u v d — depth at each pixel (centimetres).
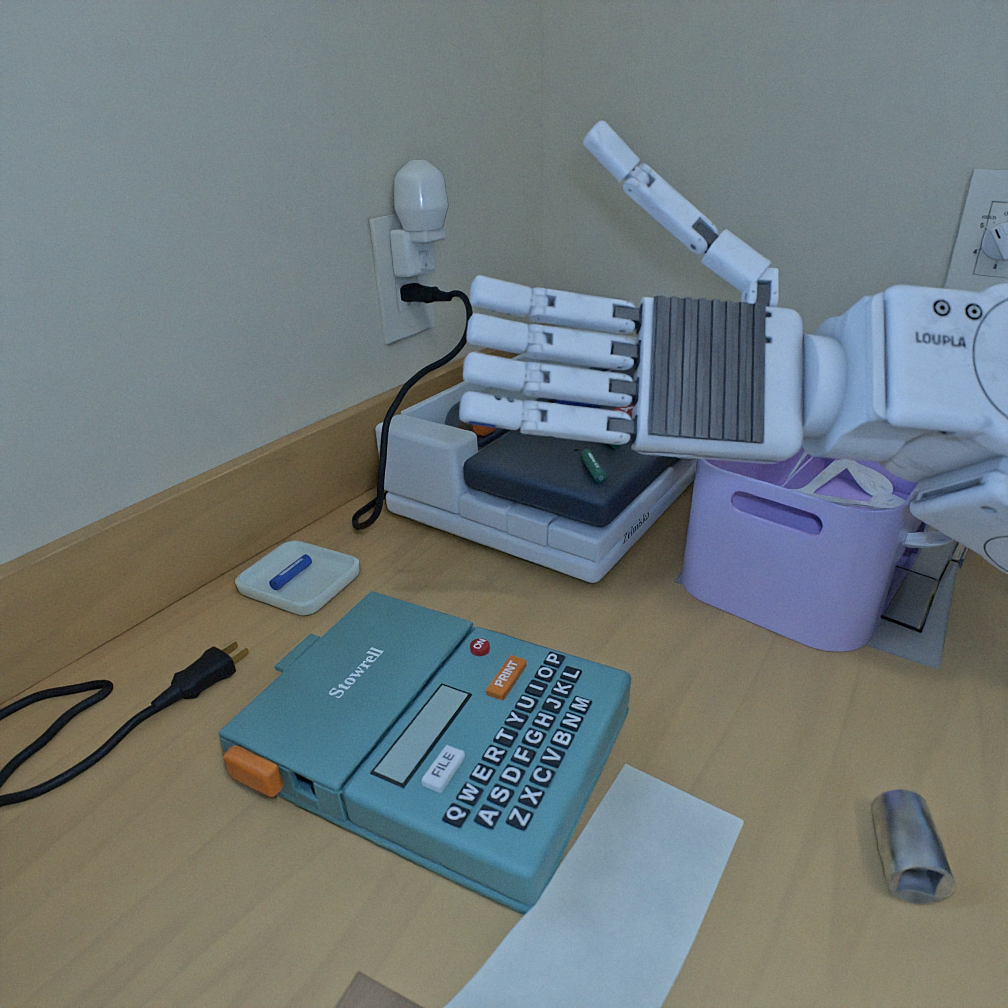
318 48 54.8
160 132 46.4
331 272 62.4
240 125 51.2
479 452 58.5
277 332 59.3
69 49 40.3
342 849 35.9
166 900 33.5
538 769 35.0
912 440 33.9
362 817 34.7
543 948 31.0
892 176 64.8
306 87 54.9
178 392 53.0
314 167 57.8
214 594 56.5
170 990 29.7
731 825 36.3
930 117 61.0
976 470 32.0
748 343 33.3
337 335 65.1
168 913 32.9
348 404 68.7
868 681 45.2
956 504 33.0
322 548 59.6
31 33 38.4
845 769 39.2
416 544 62.3
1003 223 60.2
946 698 43.6
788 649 48.4
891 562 45.1
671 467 62.8
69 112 41.4
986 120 58.7
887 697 43.9
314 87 55.6
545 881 32.2
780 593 48.4
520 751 36.1
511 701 39.6
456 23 66.7
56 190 42.1
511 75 75.8
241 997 29.5
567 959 30.6
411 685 40.9
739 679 46.0
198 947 31.4
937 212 64.0
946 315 29.1
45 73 39.7
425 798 34.0
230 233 53.0
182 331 51.9
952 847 34.5
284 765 36.1
